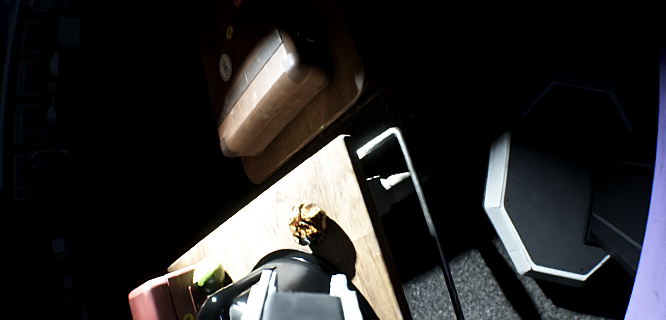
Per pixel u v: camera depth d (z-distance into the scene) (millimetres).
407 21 1015
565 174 564
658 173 109
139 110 2496
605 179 460
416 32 1000
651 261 106
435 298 1004
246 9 637
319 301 104
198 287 422
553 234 583
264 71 607
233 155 715
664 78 102
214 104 717
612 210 410
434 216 999
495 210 686
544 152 592
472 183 921
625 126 466
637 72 574
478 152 905
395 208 1081
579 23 679
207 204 1775
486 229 898
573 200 553
